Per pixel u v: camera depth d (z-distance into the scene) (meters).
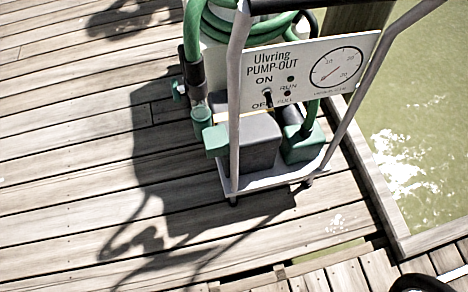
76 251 1.127
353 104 0.743
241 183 1.049
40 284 1.060
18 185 1.269
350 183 1.255
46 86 1.572
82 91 1.530
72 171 1.313
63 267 1.095
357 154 1.261
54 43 1.736
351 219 1.178
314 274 1.079
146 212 1.209
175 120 1.431
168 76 1.574
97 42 1.719
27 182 1.293
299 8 0.354
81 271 1.089
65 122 1.447
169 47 1.674
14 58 1.688
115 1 1.924
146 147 1.357
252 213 1.201
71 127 1.419
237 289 1.095
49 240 1.147
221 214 1.201
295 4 0.347
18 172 1.302
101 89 1.533
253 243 1.142
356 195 1.228
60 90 1.540
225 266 1.101
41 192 1.252
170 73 1.573
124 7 1.885
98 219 1.194
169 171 1.297
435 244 1.055
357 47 0.590
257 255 1.120
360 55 0.614
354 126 1.323
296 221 1.181
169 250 1.163
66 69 1.618
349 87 0.708
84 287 1.059
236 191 1.033
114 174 1.293
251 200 1.228
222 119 0.917
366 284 1.052
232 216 1.197
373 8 1.192
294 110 1.062
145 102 1.487
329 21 1.385
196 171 1.296
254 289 1.060
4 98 1.528
